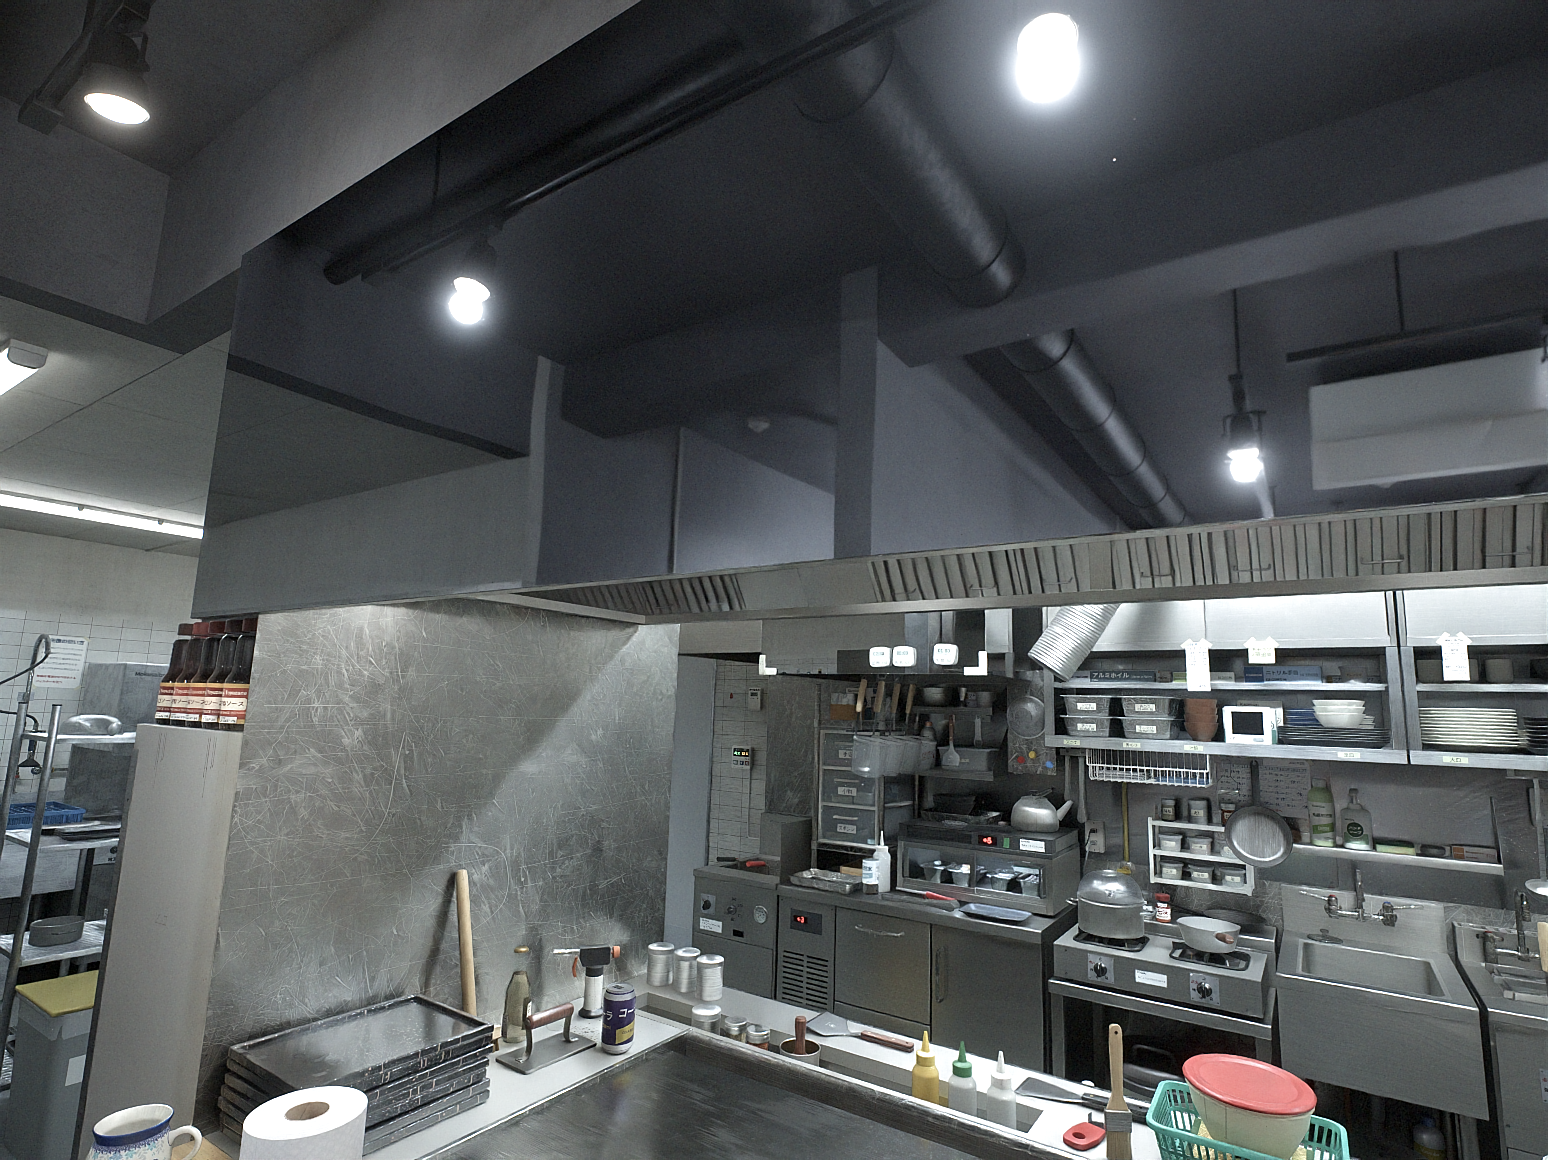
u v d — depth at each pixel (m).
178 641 1.608
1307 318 0.526
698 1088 1.499
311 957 1.434
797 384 0.754
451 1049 1.369
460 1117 1.362
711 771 4.354
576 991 1.928
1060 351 0.616
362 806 1.526
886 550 0.676
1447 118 0.499
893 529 0.675
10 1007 2.867
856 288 0.732
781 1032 1.764
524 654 1.860
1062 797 3.324
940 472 0.658
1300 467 0.516
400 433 1.139
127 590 4.947
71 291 1.827
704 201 0.860
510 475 0.982
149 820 1.522
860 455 0.704
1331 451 0.508
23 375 2.128
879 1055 1.658
